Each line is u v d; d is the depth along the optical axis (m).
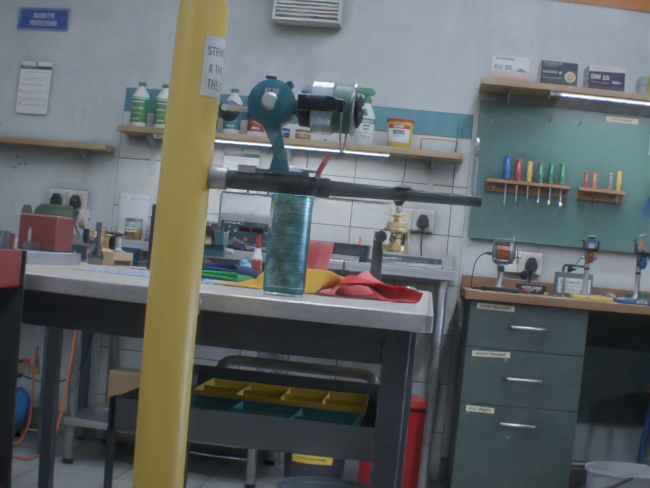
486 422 3.801
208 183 1.256
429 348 4.449
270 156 4.534
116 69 4.609
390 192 1.239
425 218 4.408
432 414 3.875
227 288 1.676
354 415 1.805
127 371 4.304
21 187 4.632
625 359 4.348
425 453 3.870
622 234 4.364
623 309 3.740
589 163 4.386
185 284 1.241
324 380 2.119
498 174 4.419
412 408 3.979
